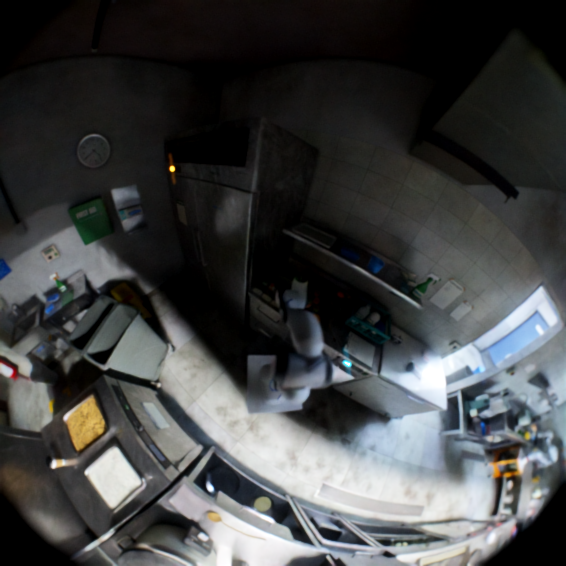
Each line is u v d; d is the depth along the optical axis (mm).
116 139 592
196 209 1065
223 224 947
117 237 1082
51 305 473
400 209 857
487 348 1664
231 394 1219
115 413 347
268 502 426
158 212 1382
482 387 694
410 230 879
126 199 988
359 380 1028
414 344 1066
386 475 587
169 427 623
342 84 547
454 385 1074
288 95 774
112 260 1122
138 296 1539
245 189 694
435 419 977
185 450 517
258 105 936
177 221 1413
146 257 1511
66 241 603
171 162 949
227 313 1946
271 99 853
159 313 1670
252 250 1001
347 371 1044
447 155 352
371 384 961
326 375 377
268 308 1186
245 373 1418
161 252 1680
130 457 227
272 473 699
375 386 944
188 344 1497
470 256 625
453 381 1216
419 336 1183
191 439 720
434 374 819
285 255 1610
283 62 570
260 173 647
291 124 934
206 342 1577
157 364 1056
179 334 1553
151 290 1778
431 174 597
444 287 855
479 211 466
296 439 973
